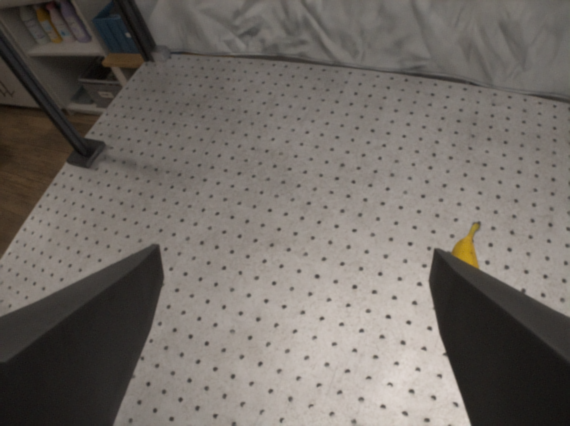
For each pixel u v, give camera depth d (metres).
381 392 0.450
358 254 0.548
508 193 0.549
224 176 0.665
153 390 0.501
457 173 0.582
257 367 0.494
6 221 1.874
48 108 0.651
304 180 0.629
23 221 1.845
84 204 0.698
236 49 0.823
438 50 0.651
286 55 0.797
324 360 0.483
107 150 0.760
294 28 0.731
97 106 2.062
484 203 0.548
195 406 0.482
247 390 0.481
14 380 0.055
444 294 0.096
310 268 0.551
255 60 0.812
